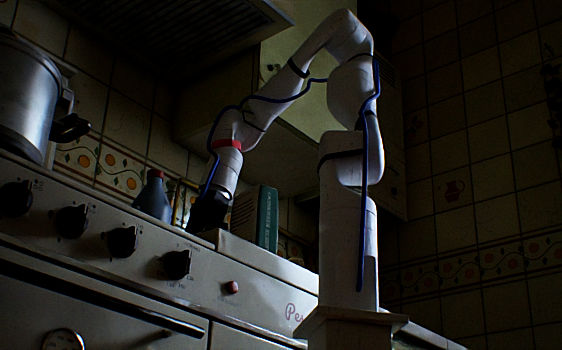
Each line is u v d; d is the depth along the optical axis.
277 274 1.383
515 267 2.353
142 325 1.100
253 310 1.304
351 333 1.072
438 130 2.759
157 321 1.056
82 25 1.968
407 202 2.725
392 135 2.695
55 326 0.987
